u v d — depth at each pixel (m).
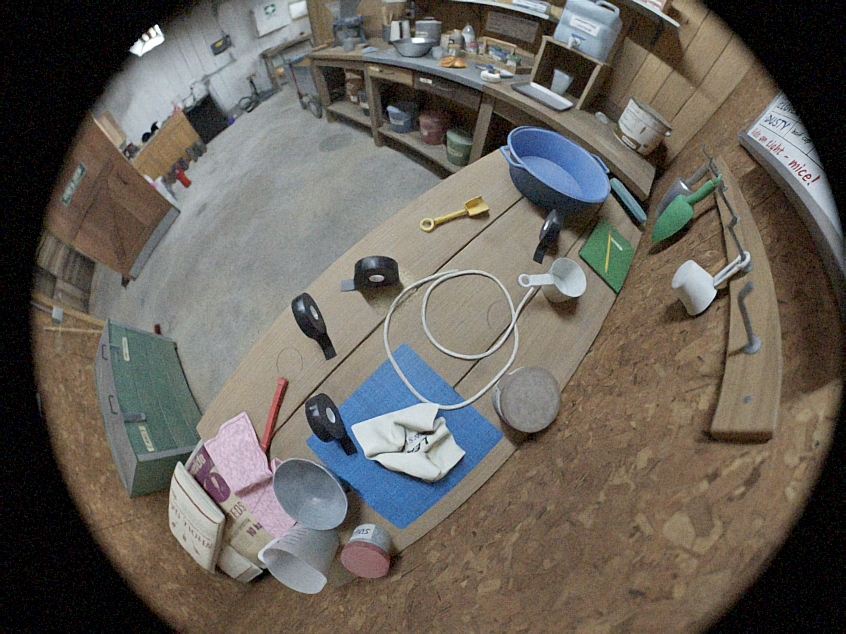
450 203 0.525
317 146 1.605
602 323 0.478
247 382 0.388
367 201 1.449
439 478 0.347
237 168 1.534
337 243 1.354
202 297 1.190
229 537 0.470
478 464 0.388
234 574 0.381
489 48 0.722
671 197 0.374
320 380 0.406
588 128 0.638
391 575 0.263
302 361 0.412
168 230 1.315
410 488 0.366
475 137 0.981
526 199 0.550
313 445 0.370
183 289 1.186
